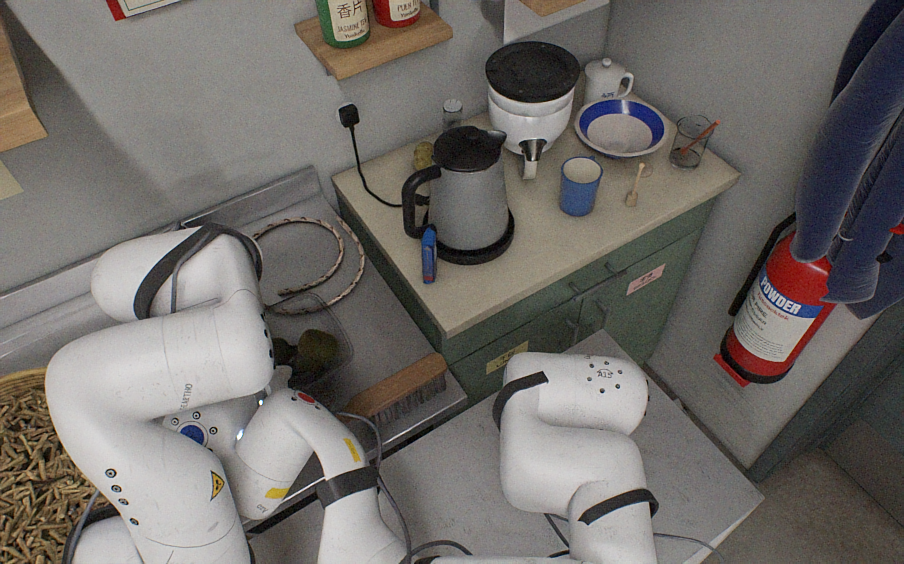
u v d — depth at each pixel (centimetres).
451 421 108.2
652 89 153.2
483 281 122.7
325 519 62.1
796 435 161.1
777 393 162.1
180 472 52.3
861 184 106.1
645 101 157.1
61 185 111.4
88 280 125.0
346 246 131.9
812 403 151.4
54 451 105.2
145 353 52.5
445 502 99.9
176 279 59.0
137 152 114.7
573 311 147.0
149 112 110.9
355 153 140.1
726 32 128.4
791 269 118.7
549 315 141.7
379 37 110.1
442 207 118.0
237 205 131.9
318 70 122.9
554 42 151.3
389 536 63.0
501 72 122.4
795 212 119.9
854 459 179.5
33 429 107.3
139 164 116.4
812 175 107.0
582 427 77.8
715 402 186.9
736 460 189.7
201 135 119.1
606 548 62.8
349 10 103.3
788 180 131.1
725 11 126.5
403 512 99.1
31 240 115.2
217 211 130.2
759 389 167.4
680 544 94.9
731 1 124.4
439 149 113.0
